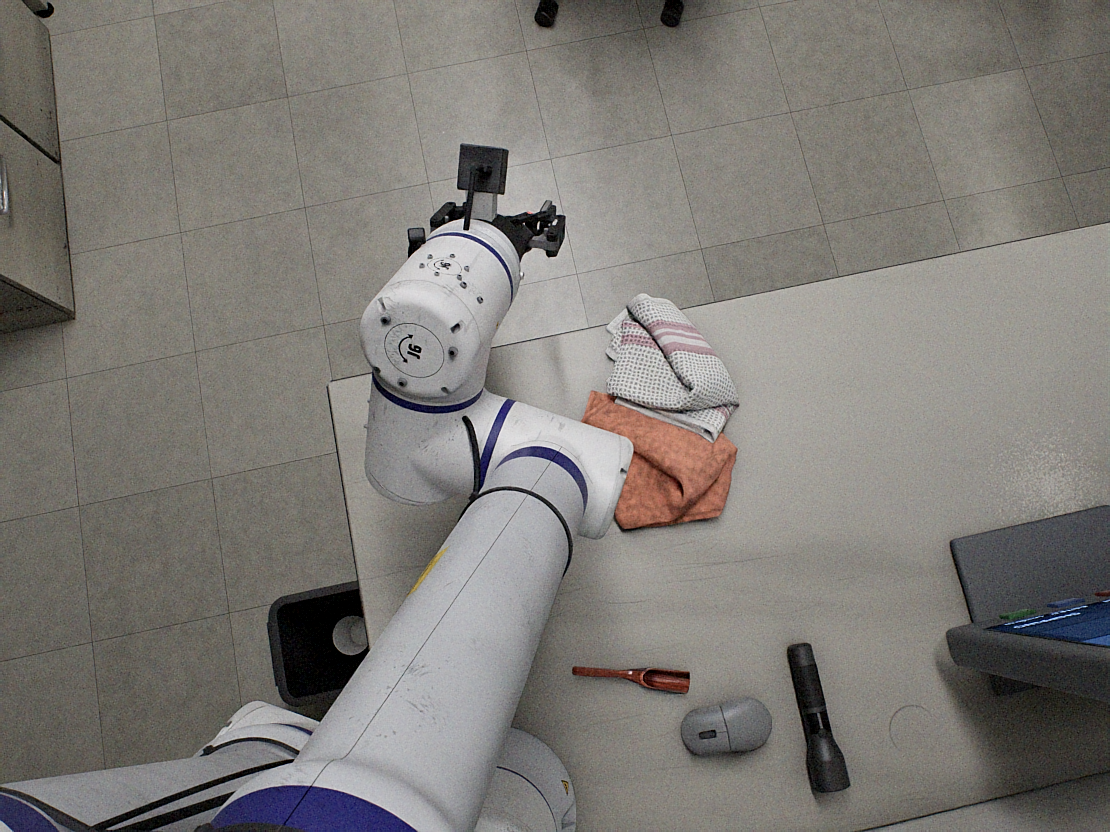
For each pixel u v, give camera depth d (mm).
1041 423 1064
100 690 1715
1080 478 1050
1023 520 1039
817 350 1083
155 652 1730
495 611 442
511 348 1084
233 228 1916
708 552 1032
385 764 319
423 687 367
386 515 1041
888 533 1036
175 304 1880
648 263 1898
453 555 492
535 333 1866
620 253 1903
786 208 1924
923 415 1066
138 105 1978
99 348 1860
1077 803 916
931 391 1072
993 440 1059
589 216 1921
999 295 1098
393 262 1899
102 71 1996
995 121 1968
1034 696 998
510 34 2014
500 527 526
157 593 1754
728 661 1006
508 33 2015
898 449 1057
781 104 1977
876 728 991
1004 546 1017
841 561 1030
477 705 378
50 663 1726
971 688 1000
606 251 1904
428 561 1030
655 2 2031
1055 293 1098
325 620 1670
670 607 1019
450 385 648
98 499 1793
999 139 1959
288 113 1973
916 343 1085
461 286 639
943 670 1004
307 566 1765
